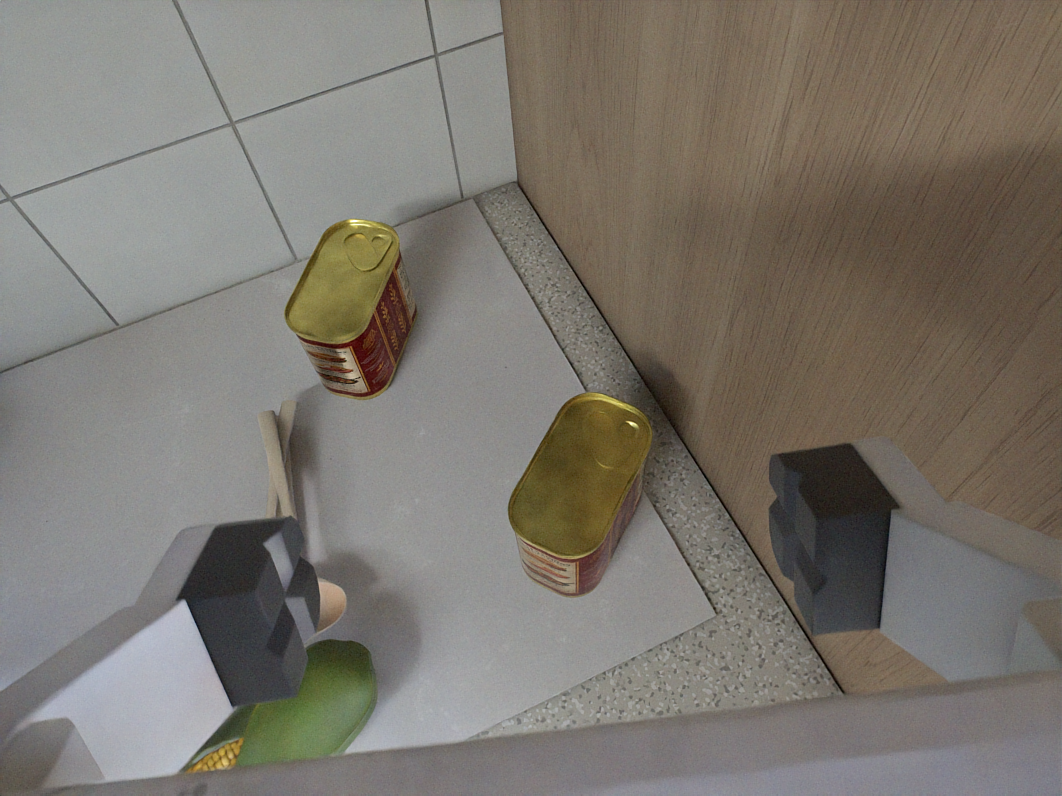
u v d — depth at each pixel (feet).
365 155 1.975
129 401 1.928
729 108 1.076
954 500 0.951
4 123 1.550
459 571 1.650
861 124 0.847
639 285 1.667
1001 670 0.266
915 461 0.994
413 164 2.061
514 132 2.090
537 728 1.489
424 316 2.007
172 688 0.292
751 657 1.531
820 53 0.863
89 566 1.708
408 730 1.493
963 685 0.184
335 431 1.846
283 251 2.106
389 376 1.880
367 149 1.963
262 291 2.085
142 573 1.692
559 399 1.853
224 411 1.895
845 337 1.032
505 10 1.776
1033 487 0.818
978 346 0.813
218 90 1.682
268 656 0.310
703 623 1.571
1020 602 0.250
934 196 0.789
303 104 1.792
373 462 1.797
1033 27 0.620
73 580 1.693
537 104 1.825
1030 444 0.799
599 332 1.957
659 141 1.314
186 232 1.929
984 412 0.843
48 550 1.734
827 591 0.303
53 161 1.651
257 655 0.309
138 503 1.780
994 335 0.787
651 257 1.544
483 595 1.620
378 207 2.125
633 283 1.696
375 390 1.857
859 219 0.912
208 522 1.745
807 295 1.077
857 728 0.175
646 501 1.706
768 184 1.060
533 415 1.835
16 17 1.416
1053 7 0.599
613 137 1.487
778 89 0.958
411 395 1.885
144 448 1.855
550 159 1.895
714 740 0.178
